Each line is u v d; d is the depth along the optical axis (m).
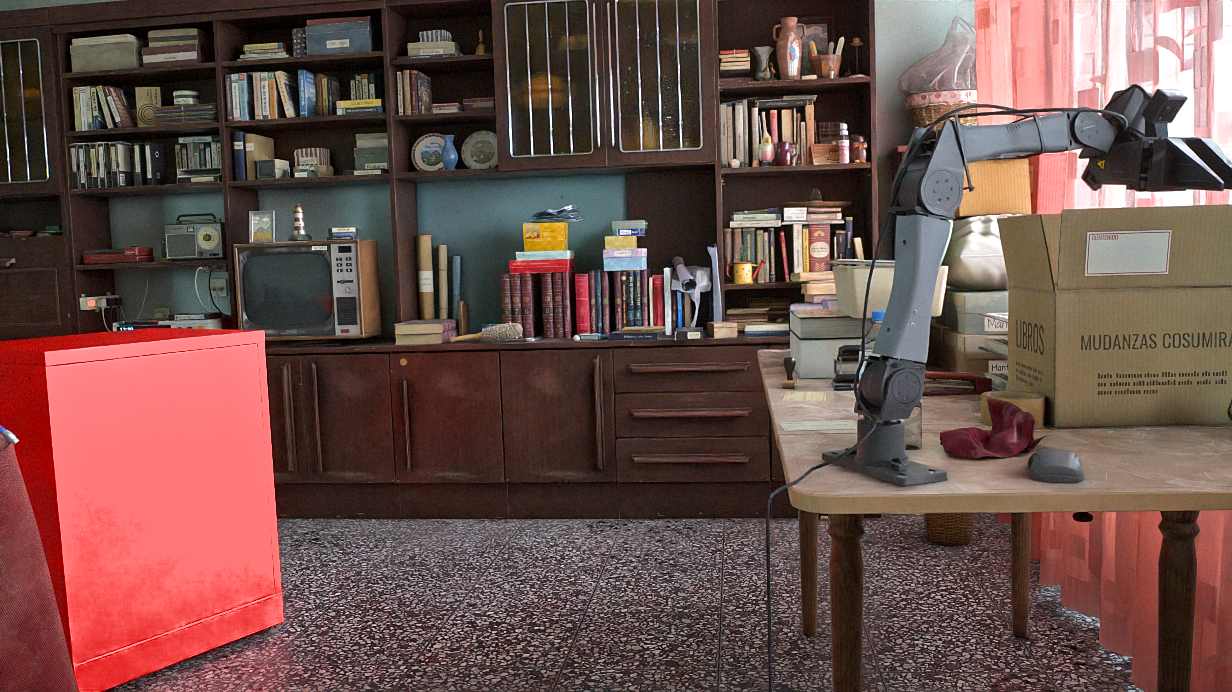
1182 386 1.555
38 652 1.844
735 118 3.977
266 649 2.688
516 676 2.471
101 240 4.428
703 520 3.865
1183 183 1.279
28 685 1.830
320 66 4.173
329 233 4.010
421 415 3.944
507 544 3.625
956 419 1.689
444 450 3.947
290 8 4.015
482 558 3.464
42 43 4.143
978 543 3.437
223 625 2.666
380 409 3.961
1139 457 1.349
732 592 3.034
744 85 3.858
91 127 4.197
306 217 4.392
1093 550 2.635
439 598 3.064
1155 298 1.547
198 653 2.603
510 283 4.058
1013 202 2.322
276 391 4.003
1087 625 2.660
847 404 1.892
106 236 4.465
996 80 3.407
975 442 1.405
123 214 4.488
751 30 4.084
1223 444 1.409
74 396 2.317
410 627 2.826
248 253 3.999
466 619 2.877
